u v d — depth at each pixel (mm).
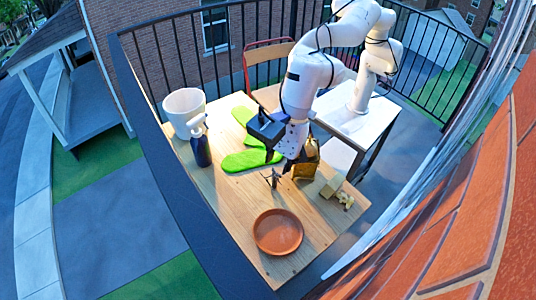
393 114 1054
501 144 132
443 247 124
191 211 297
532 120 86
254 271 245
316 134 1943
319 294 576
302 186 704
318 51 480
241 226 610
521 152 85
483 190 120
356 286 284
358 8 490
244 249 565
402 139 1930
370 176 1641
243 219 625
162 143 383
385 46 724
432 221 206
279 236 587
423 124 2102
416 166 1707
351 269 527
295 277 1156
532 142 75
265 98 1527
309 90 445
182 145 814
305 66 413
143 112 444
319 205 658
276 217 626
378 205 1467
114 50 715
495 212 82
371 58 841
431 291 97
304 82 432
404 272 159
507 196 85
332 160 1333
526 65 139
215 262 251
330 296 388
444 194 256
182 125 757
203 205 304
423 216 272
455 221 138
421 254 157
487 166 141
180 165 351
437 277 97
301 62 414
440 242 142
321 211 644
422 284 108
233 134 856
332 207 652
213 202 659
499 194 90
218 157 778
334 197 676
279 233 593
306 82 432
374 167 1701
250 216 632
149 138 391
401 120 2126
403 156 1784
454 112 1822
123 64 617
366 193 1538
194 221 287
